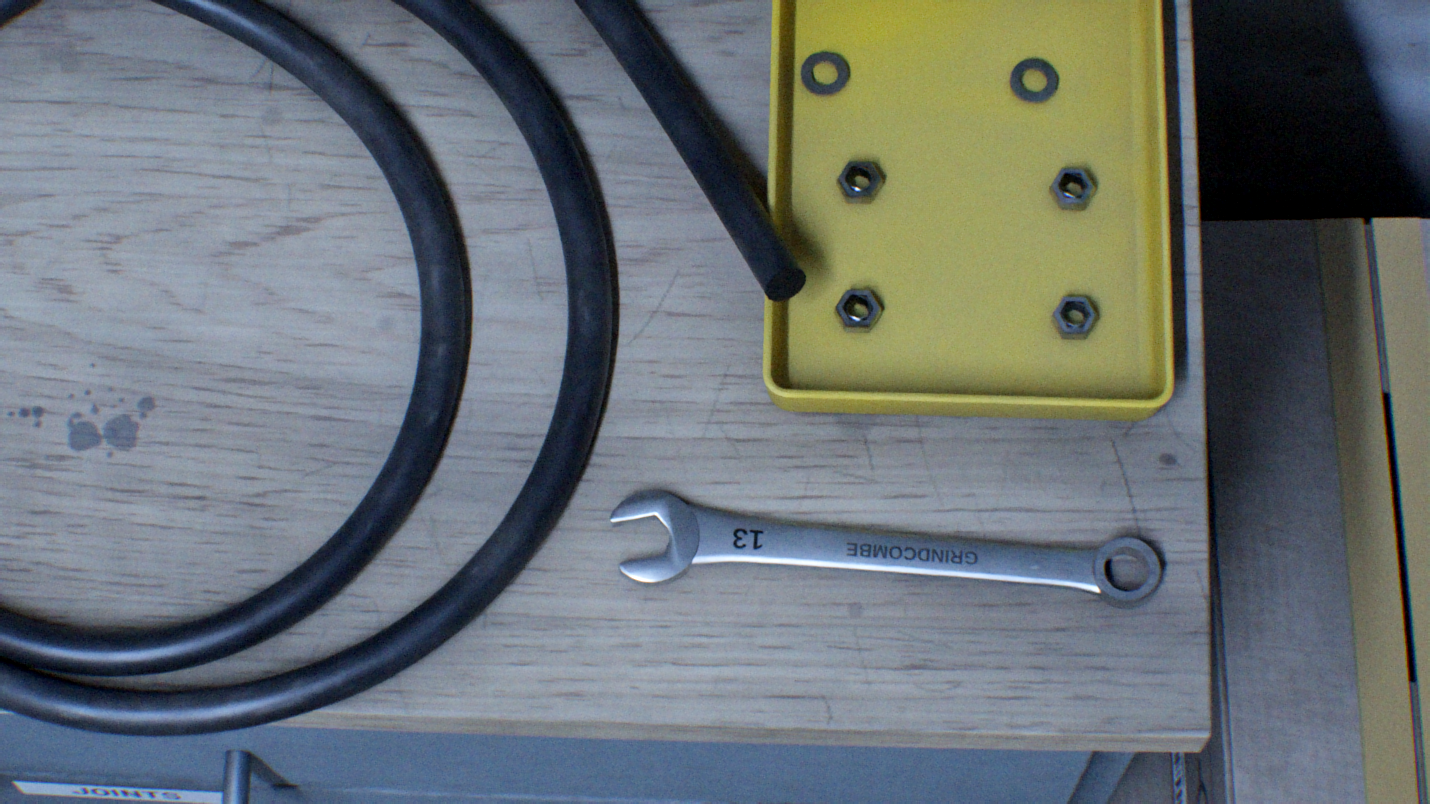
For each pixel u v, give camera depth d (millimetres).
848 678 934
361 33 1013
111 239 986
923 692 933
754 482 957
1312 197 1629
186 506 954
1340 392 1328
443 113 1002
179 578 945
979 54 1007
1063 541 950
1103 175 991
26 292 980
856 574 946
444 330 960
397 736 1014
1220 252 1352
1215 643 1300
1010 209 987
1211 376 1331
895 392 964
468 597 929
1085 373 967
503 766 1049
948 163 992
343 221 988
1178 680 934
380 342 973
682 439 962
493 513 953
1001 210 987
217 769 1072
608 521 952
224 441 961
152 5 1017
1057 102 1000
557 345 973
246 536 950
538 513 939
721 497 955
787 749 1012
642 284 980
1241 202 1639
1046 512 953
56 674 934
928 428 963
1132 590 944
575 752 1026
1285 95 1514
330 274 982
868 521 952
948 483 957
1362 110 1526
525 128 988
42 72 1008
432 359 956
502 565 933
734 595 944
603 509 954
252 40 998
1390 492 1311
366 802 1111
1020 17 1012
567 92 1005
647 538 950
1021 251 981
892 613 942
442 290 964
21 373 970
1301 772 1267
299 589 929
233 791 1037
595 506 954
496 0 1017
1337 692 1279
